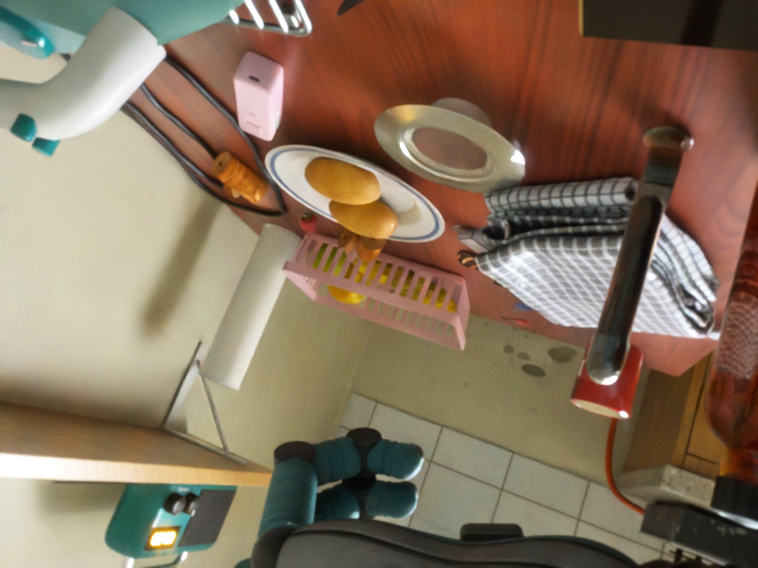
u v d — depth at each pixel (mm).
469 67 398
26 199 641
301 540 148
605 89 370
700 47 313
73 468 541
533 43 355
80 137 682
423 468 1673
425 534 141
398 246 814
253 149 657
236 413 1204
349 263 866
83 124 345
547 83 384
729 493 294
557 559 119
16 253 648
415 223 665
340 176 575
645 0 286
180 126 674
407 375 1774
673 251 468
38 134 347
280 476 184
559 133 431
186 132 684
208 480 775
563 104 398
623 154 427
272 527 162
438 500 1638
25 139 340
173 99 626
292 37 441
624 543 1509
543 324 914
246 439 1276
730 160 390
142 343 880
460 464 1655
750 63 311
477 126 394
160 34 348
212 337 1047
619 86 363
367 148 568
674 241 470
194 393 1044
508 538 134
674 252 468
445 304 817
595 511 1546
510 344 1736
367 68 443
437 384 1746
